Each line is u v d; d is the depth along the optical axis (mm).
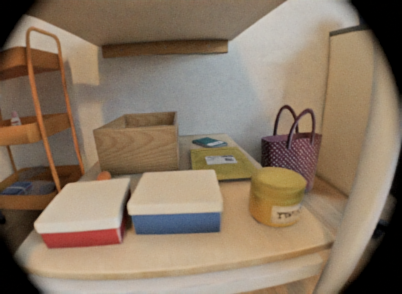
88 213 323
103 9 462
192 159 664
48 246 309
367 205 212
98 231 315
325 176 1108
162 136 581
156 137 581
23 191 817
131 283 277
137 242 336
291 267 289
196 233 354
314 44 984
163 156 601
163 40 880
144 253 312
